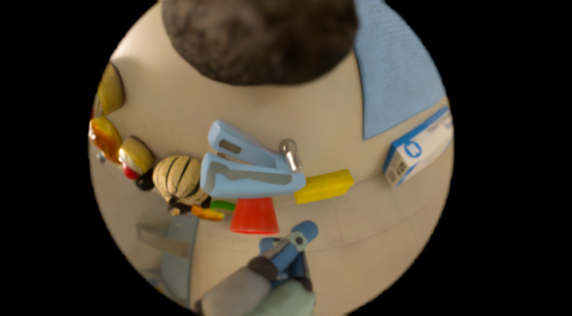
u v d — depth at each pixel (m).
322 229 0.260
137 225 0.359
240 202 0.218
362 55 0.066
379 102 0.099
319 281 0.160
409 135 0.132
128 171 0.103
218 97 0.103
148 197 0.650
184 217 0.607
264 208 0.205
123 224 0.323
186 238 0.464
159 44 0.052
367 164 0.204
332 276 0.156
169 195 0.127
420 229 0.090
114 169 0.415
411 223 0.119
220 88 0.097
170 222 0.675
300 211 0.330
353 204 0.255
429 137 0.095
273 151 0.156
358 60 0.072
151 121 0.110
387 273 0.082
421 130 0.113
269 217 0.195
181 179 0.122
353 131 0.138
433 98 0.069
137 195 0.556
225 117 0.120
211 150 0.157
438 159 0.123
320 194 0.202
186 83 0.087
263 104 0.112
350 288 0.108
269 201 0.229
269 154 0.141
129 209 0.434
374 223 0.189
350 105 0.111
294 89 0.101
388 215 0.176
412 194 0.155
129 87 0.068
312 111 0.118
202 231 0.471
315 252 0.225
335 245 0.212
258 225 0.173
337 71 0.086
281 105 0.113
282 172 0.134
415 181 0.163
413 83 0.070
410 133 0.131
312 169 0.200
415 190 0.153
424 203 0.115
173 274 0.297
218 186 0.080
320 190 0.191
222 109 0.113
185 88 0.091
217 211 0.345
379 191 0.228
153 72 0.069
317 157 0.175
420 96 0.078
